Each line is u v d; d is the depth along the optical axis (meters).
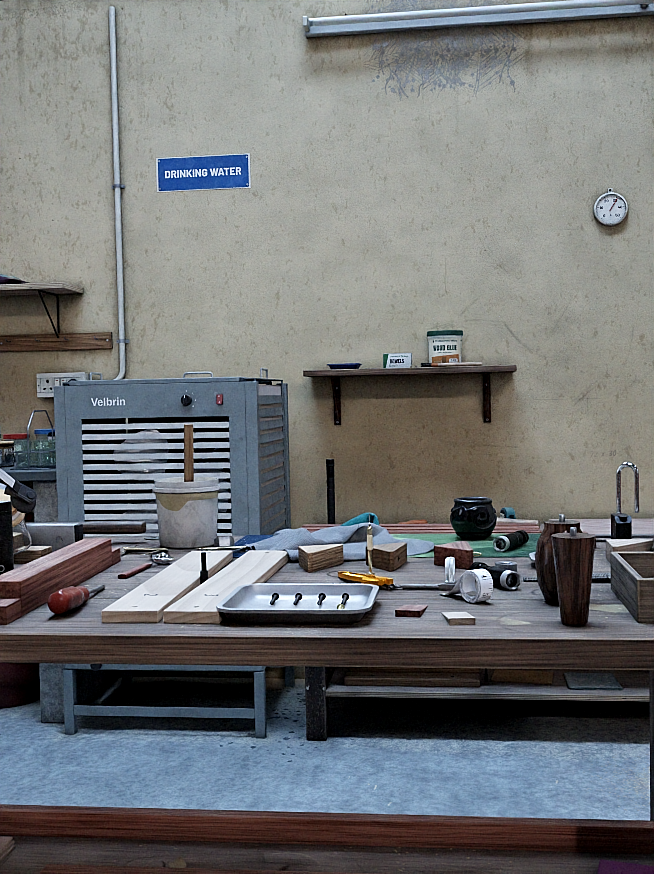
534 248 3.454
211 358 3.609
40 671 3.195
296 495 3.594
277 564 1.529
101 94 3.614
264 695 3.010
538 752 2.847
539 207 3.446
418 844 1.727
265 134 3.549
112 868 1.649
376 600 1.295
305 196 3.541
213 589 1.314
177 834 1.775
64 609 1.224
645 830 1.683
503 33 3.422
